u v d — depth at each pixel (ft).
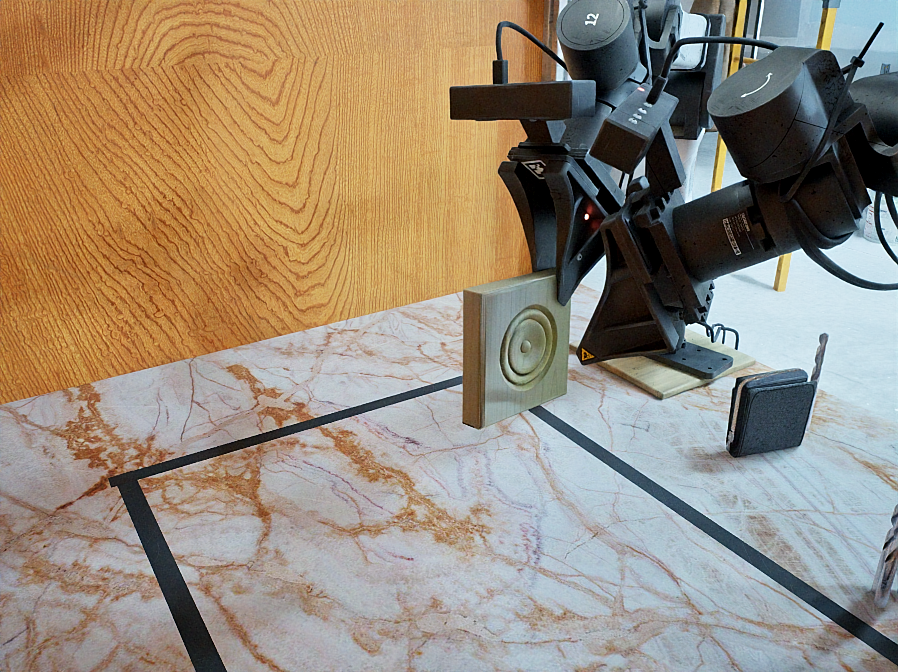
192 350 3.799
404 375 3.615
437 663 2.087
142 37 3.201
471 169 4.316
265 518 2.661
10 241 3.201
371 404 3.368
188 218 3.563
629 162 1.560
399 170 4.072
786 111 1.444
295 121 3.676
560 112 1.798
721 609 2.254
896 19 22.669
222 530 2.605
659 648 2.126
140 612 2.269
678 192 1.854
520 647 2.134
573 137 2.082
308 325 4.102
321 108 3.723
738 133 1.498
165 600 2.312
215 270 3.720
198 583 2.376
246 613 2.260
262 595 2.326
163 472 2.918
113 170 3.319
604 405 3.340
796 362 9.219
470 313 1.982
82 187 3.276
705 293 1.778
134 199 3.406
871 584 2.340
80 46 3.092
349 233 4.042
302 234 3.900
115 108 3.239
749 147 1.508
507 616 2.239
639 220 1.670
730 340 9.798
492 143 4.331
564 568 2.418
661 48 2.132
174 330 3.714
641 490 2.783
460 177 4.295
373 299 4.266
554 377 2.221
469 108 2.002
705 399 3.378
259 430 3.185
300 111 3.672
